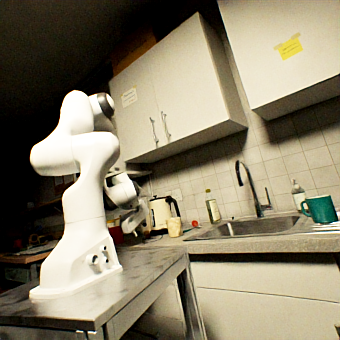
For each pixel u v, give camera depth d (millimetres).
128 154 1548
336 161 1064
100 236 563
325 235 633
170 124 1321
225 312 825
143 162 1734
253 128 1315
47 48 1925
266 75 983
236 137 1380
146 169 1783
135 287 416
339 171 1056
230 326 812
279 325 711
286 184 1196
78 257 492
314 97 1021
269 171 1253
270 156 1251
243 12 1057
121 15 1746
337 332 592
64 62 2136
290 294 693
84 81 2460
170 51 1335
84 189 580
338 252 623
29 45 1856
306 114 1146
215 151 1468
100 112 873
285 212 1193
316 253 654
